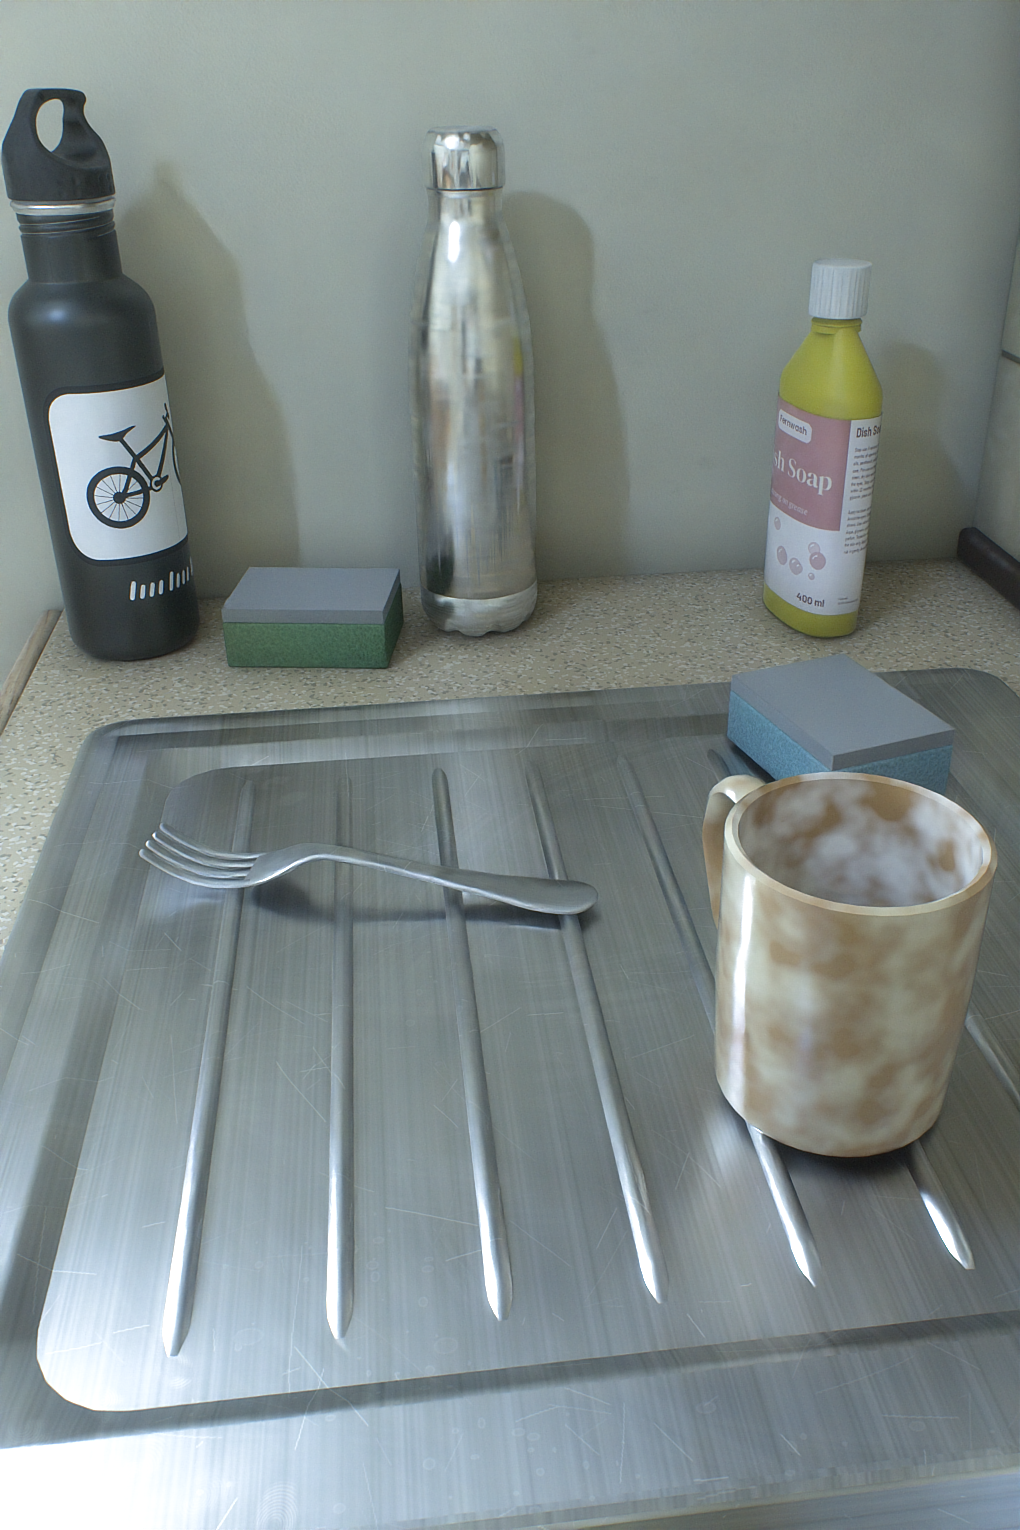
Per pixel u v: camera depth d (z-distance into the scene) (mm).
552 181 734
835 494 714
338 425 785
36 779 627
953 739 593
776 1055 399
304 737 656
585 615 794
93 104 690
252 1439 329
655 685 709
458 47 697
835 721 598
